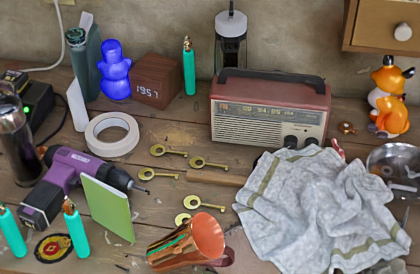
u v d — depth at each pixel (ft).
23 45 4.795
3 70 4.775
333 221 3.500
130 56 4.656
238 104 3.813
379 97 3.975
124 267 3.451
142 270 3.434
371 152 3.890
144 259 3.487
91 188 3.409
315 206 3.464
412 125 4.256
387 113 4.037
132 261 3.479
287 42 4.264
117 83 4.351
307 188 3.570
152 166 4.014
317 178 3.606
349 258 3.386
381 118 4.094
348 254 3.402
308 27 4.135
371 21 3.321
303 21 4.107
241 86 3.892
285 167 3.845
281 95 3.822
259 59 4.427
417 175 3.815
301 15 4.074
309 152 3.914
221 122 3.977
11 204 3.811
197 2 4.163
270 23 4.172
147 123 4.311
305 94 3.826
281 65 4.428
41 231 3.615
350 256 3.385
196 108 4.418
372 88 4.420
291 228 3.489
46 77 4.704
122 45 4.589
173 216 3.708
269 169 3.877
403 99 4.113
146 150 4.118
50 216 3.647
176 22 4.326
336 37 4.150
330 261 3.383
